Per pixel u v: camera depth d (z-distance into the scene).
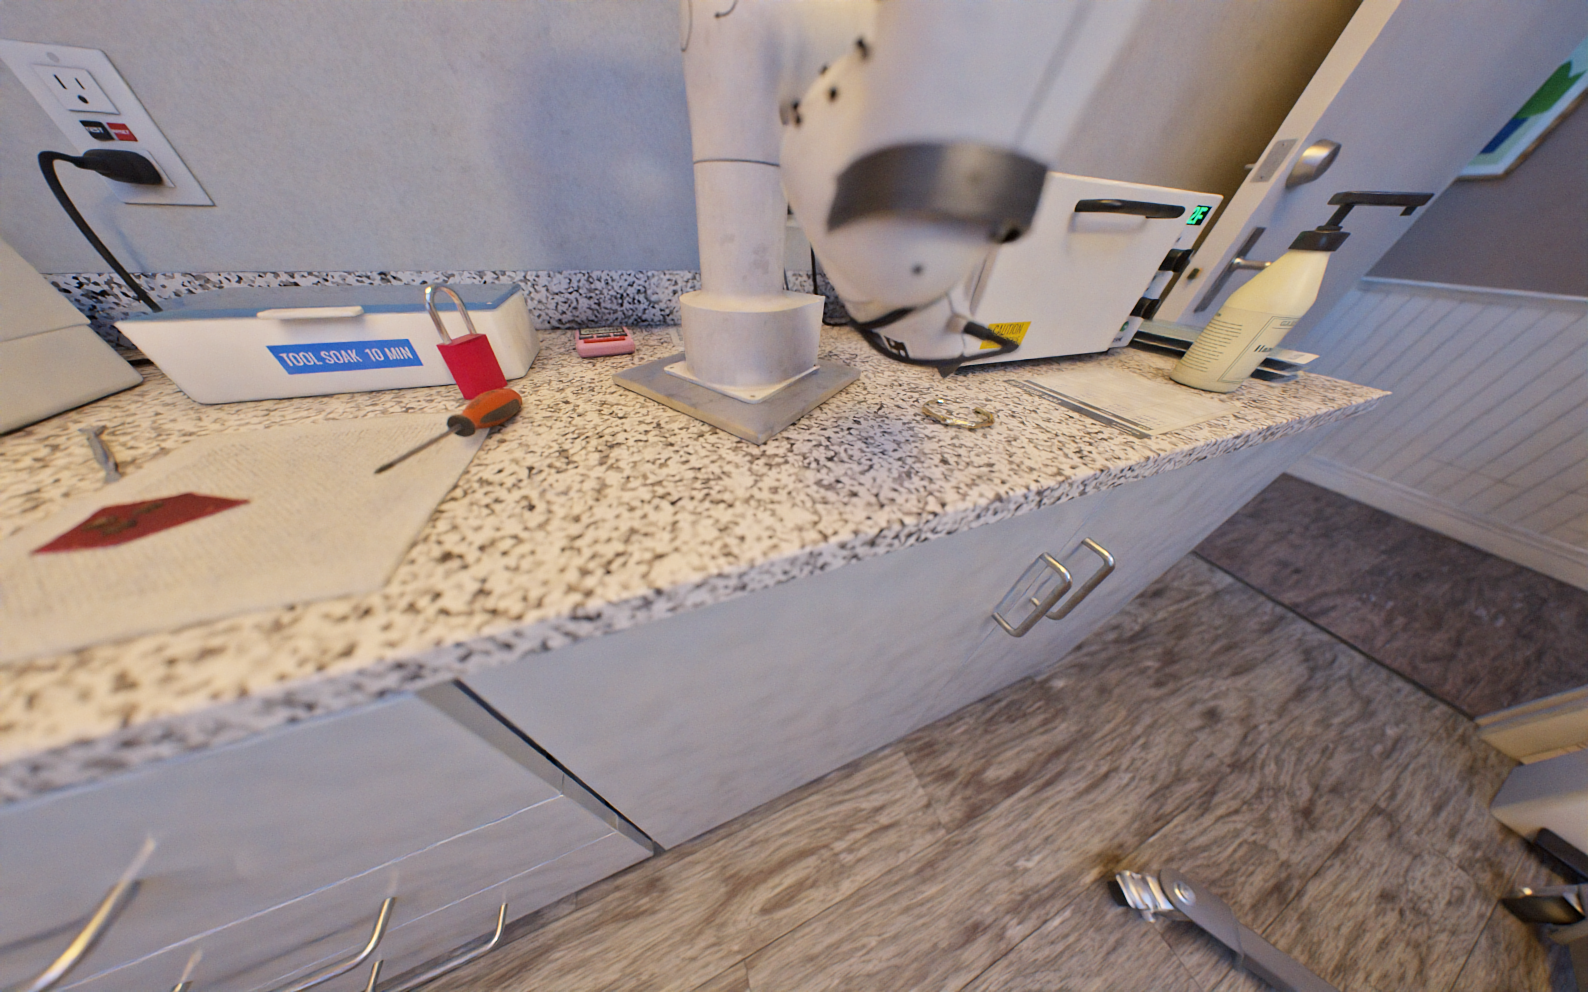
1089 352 0.487
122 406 0.291
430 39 0.356
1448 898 0.669
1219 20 0.608
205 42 0.315
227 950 0.266
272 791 0.176
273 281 0.405
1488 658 1.079
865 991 0.569
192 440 0.250
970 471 0.261
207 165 0.353
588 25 0.385
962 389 0.394
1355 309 1.664
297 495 0.208
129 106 0.318
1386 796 0.795
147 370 0.352
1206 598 1.230
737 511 0.215
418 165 0.402
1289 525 1.569
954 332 0.207
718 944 0.602
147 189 0.347
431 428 0.275
